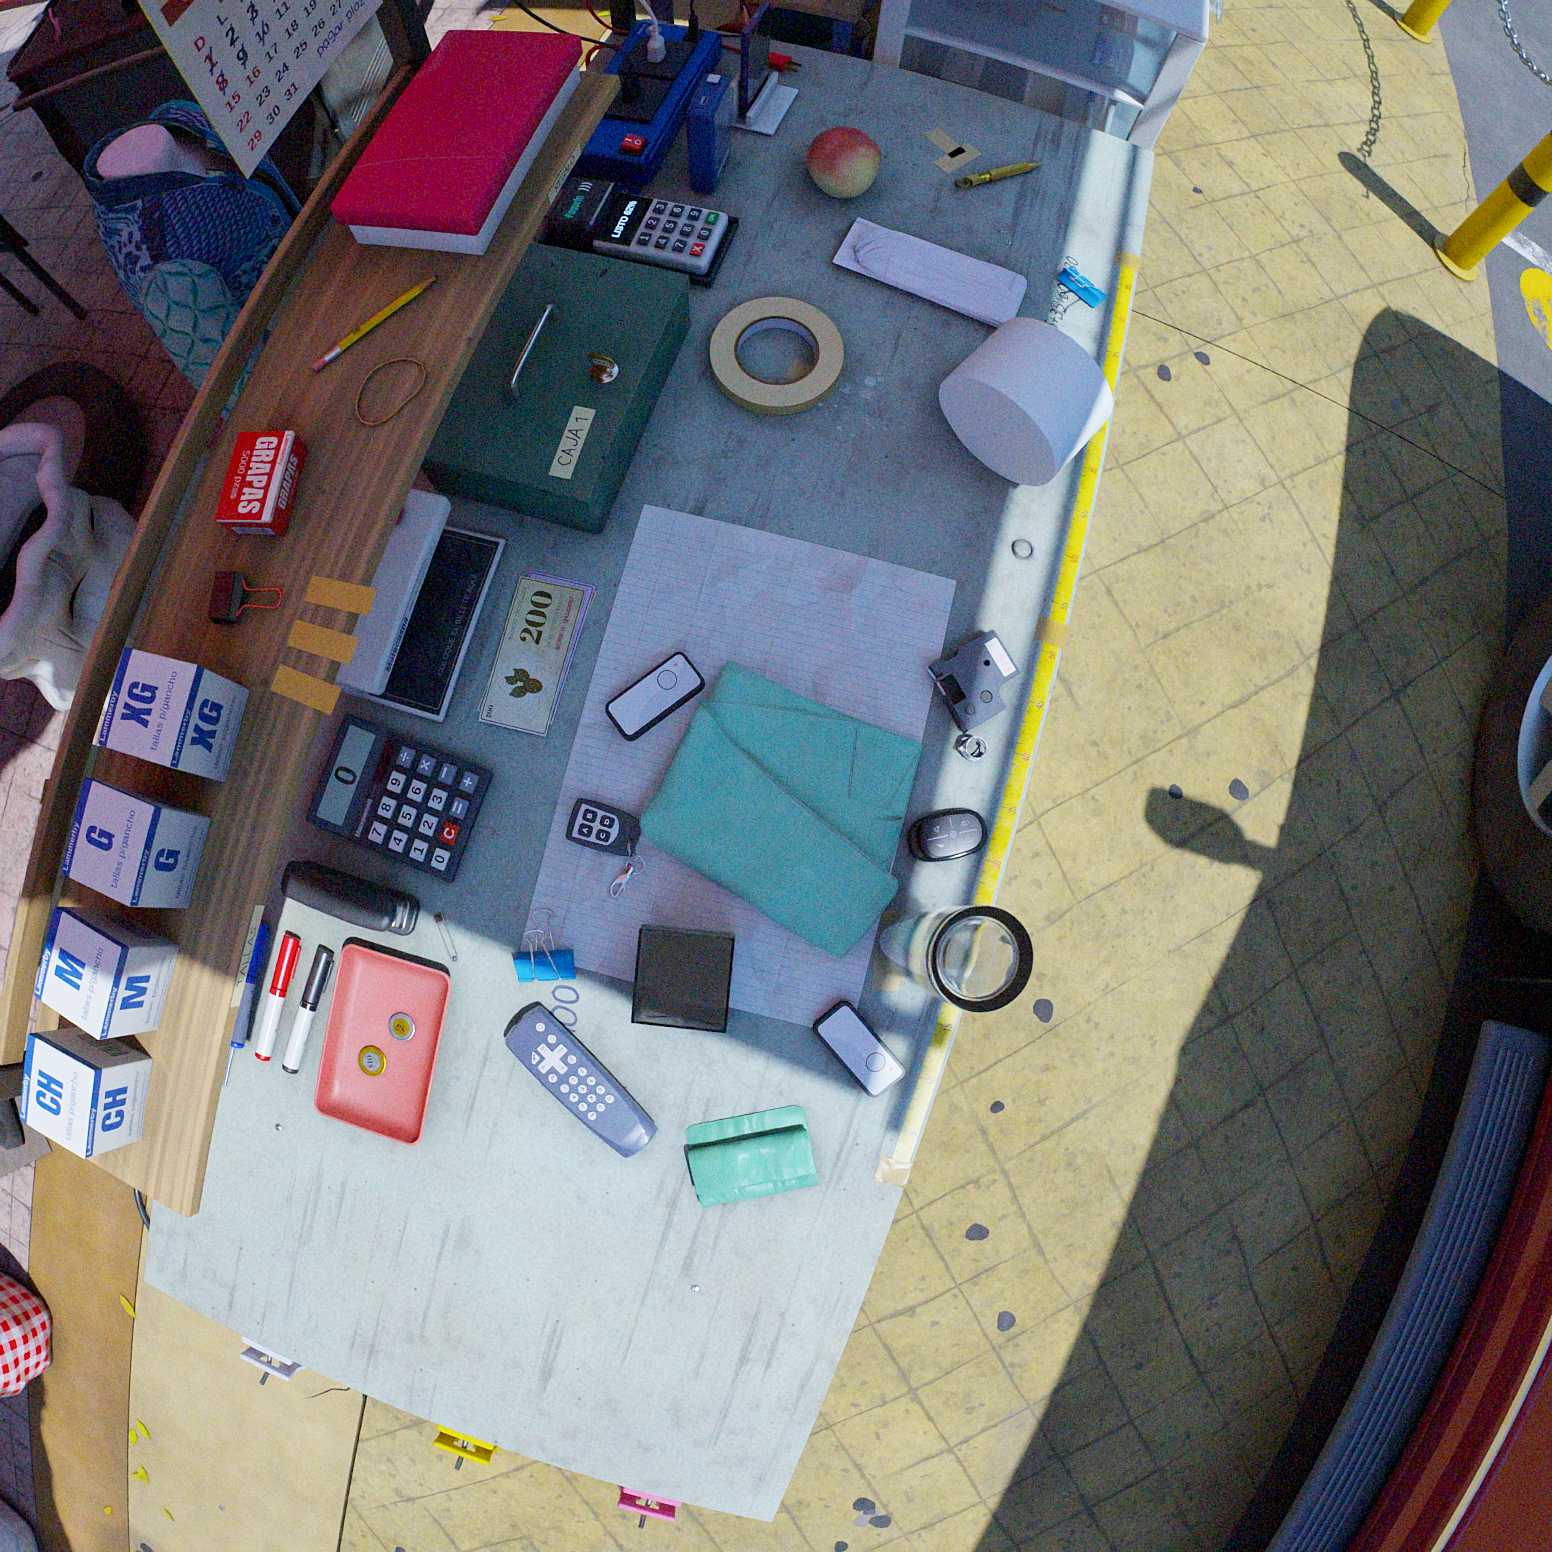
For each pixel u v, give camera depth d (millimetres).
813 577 930
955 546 938
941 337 967
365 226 620
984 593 933
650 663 916
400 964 864
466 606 910
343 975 859
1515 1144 1253
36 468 1231
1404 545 1767
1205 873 1673
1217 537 1750
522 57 613
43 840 558
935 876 900
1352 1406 1204
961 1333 1564
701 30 956
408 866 889
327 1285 835
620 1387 833
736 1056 877
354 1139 856
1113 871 1669
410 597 824
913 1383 1550
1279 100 1926
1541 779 1473
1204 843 1679
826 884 876
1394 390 1815
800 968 887
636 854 895
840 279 972
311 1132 855
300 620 609
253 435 593
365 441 625
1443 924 1673
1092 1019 1638
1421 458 1796
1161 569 1738
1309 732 1710
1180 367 1795
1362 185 1899
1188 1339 1566
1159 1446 1535
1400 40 2017
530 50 614
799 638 922
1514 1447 870
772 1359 841
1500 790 1580
